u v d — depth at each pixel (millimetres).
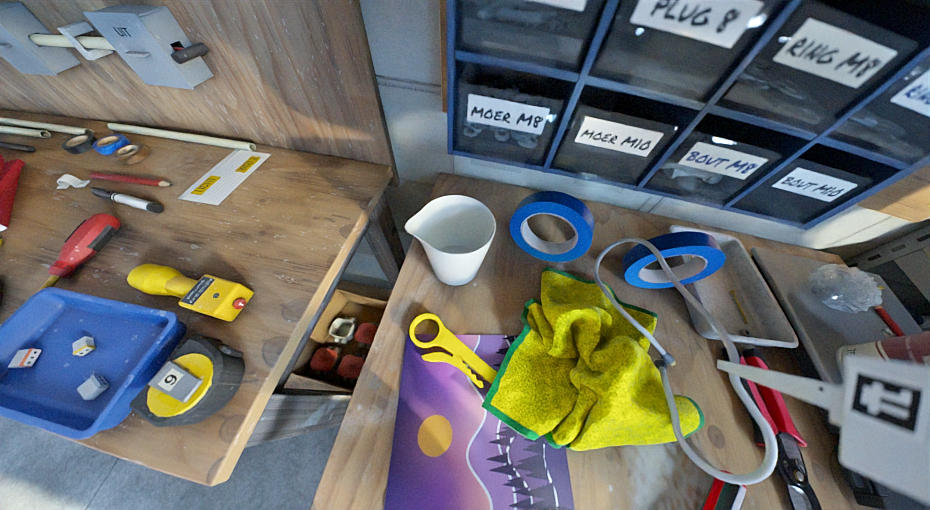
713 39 133
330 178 424
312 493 774
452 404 252
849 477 232
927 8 109
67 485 683
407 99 366
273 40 304
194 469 199
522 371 271
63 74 377
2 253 281
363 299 858
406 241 727
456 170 470
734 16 123
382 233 531
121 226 326
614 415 204
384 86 354
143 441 204
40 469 690
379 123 390
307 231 356
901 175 168
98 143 400
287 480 784
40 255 287
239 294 273
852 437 93
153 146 429
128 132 446
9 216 312
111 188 363
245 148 437
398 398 251
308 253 335
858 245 445
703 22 128
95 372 225
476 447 233
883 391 87
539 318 286
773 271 356
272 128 428
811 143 166
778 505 225
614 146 201
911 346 222
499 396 248
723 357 312
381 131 402
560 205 276
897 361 91
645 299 351
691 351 313
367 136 415
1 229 298
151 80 325
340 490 205
